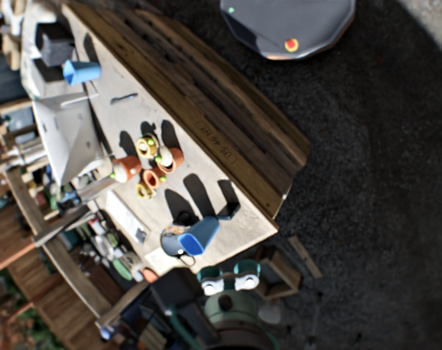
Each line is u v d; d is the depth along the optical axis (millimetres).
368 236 1087
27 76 865
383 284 1127
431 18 518
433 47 571
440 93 633
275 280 1618
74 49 591
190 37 983
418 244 921
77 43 571
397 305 1114
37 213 925
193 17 1093
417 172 821
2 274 3742
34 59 616
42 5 633
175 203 610
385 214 987
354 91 859
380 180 945
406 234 949
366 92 831
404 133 799
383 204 977
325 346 1677
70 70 510
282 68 993
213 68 861
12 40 850
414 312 1047
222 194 506
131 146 614
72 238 4250
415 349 1121
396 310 1130
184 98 593
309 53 708
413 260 964
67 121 556
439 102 649
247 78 1104
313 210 1223
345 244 1188
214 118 640
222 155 533
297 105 1035
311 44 674
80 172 616
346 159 1008
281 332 1913
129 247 937
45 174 2834
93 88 609
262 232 491
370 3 643
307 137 1076
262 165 633
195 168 516
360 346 1443
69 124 564
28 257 3689
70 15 538
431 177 783
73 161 580
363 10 675
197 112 587
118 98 562
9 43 959
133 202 737
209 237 499
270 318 1655
